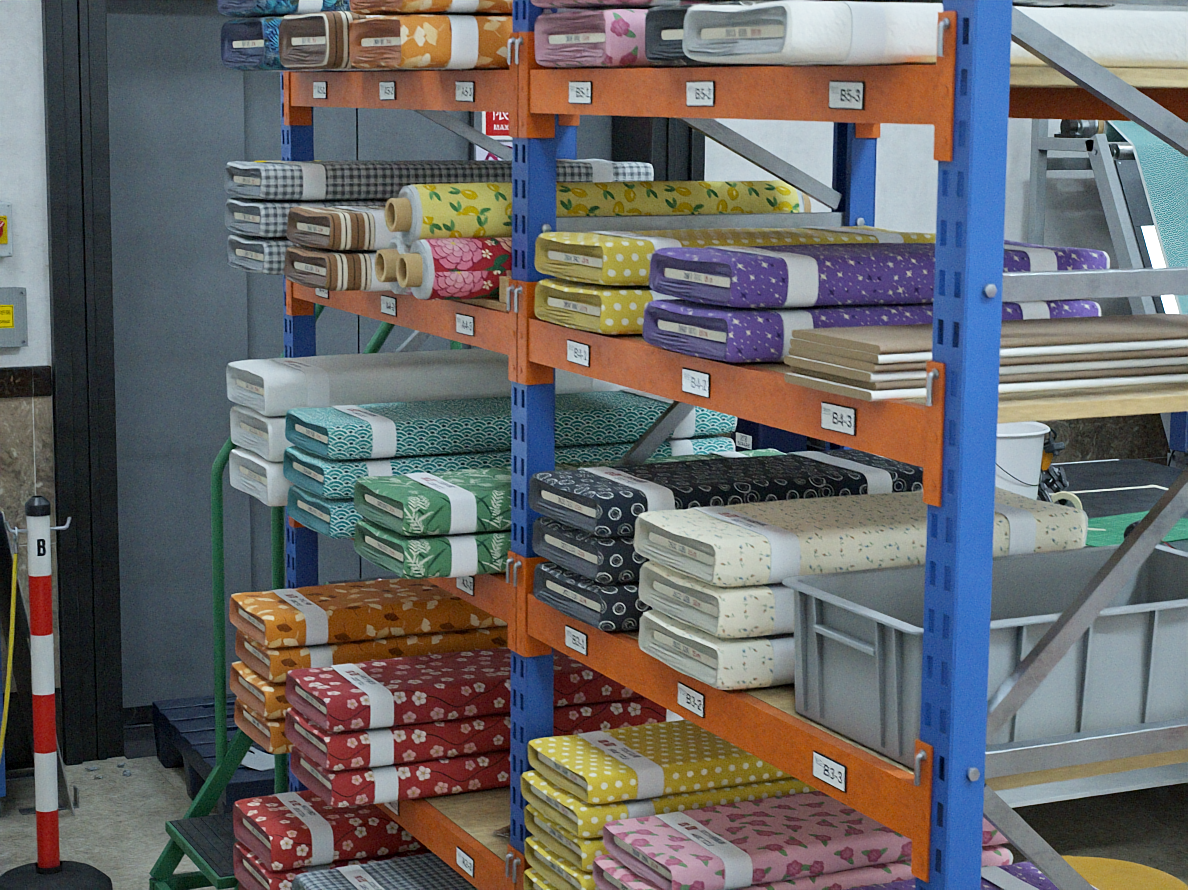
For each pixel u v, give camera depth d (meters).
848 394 2.419
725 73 2.658
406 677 3.807
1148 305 6.726
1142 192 6.861
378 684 3.758
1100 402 2.414
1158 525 2.419
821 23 2.261
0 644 5.573
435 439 3.677
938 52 2.239
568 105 3.054
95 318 5.976
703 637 2.769
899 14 2.302
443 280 3.307
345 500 3.660
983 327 2.261
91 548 6.066
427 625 4.082
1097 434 7.495
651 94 2.832
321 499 3.678
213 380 6.436
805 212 3.438
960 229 2.296
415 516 3.317
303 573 4.273
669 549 2.829
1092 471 6.322
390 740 3.715
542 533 3.191
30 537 4.975
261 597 4.113
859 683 2.516
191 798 5.807
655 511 2.880
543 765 3.251
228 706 6.096
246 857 4.152
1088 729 2.517
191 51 6.275
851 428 2.449
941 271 2.293
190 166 6.319
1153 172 6.905
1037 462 5.296
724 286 2.696
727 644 2.730
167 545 6.446
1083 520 2.918
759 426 6.657
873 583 2.685
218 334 6.423
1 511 5.491
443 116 4.285
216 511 4.769
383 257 3.391
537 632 3.253
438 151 6.677
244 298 6.442
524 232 3.258
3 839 5.501
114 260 6.264
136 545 6.407
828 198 3.431
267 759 5.605
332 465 3.618
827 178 6.927
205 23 6.280
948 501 2.294
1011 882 2.980
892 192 7.036
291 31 3.677
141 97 6.232
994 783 2.425
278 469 3.914
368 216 3.580
